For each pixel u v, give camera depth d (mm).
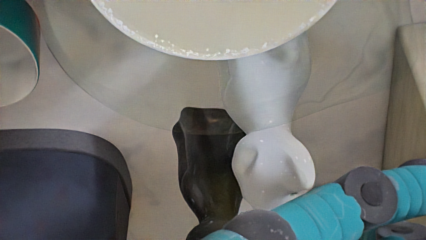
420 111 278
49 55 319
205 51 226
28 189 336
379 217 163
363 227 163
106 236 345
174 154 382
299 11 213
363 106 353
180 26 217
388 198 166
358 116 359
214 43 223
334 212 159
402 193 169
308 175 227
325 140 375
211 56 227
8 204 332
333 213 158
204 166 320
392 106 337
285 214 155
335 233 157
